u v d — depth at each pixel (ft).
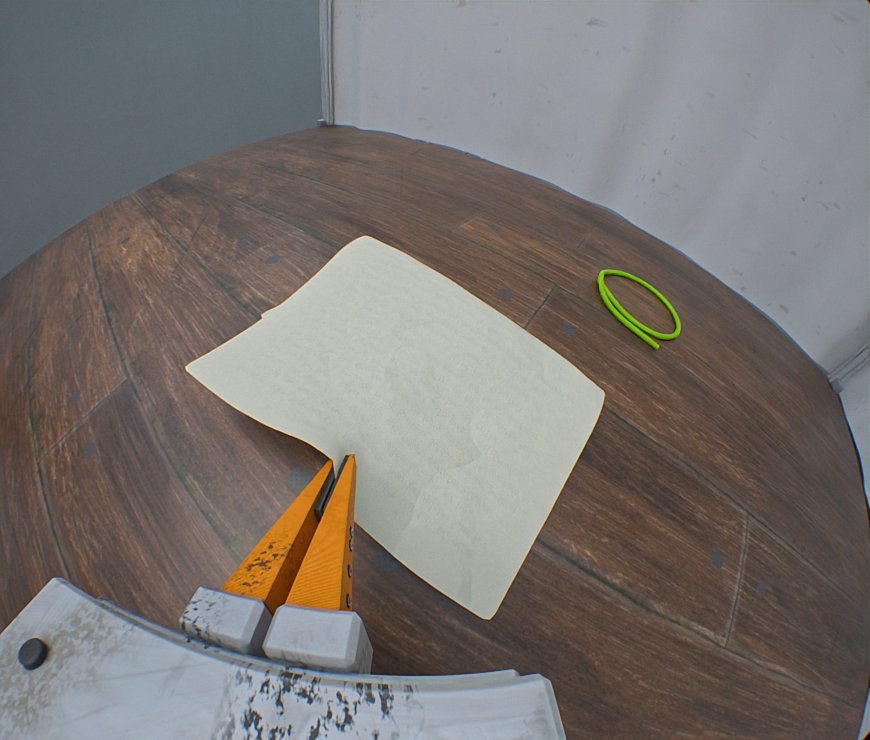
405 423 0.459
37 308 0.610
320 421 0.385
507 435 0.507
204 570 0.348
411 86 1.565
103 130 3.004
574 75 1.050
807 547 0.386
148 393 0.511
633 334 0.784
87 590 0.259
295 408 0.390
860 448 0.587
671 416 0.620
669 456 0.553
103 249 0.837
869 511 0.424
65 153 2.599
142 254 0.813
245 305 0.692
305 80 5.913
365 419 0.434
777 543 0.408
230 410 0.521
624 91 0.952
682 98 0.816
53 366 0.496
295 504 0.269
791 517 0.446
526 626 0.357
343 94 1.890
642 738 0.213
